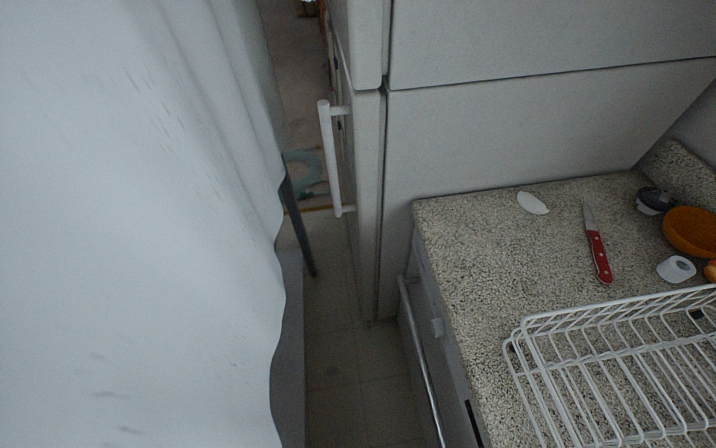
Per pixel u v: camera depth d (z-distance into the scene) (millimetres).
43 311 146
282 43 3345
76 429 139
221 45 421
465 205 731
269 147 698
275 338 533
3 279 132
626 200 729
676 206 677
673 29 506
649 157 780
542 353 526
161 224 247
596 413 472
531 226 689
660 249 645
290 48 3267
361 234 846
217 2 460
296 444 999
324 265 1658
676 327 548
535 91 560
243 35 552
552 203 728
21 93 149
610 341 536
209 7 392
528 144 666
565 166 747
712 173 642
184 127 272
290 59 3114
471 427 575
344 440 1187
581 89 572
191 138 283
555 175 769
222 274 344
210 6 400
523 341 539
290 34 3483
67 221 173
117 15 201
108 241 201
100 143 191
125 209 214
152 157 234
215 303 339
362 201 731
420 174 688
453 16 436
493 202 734
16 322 132
